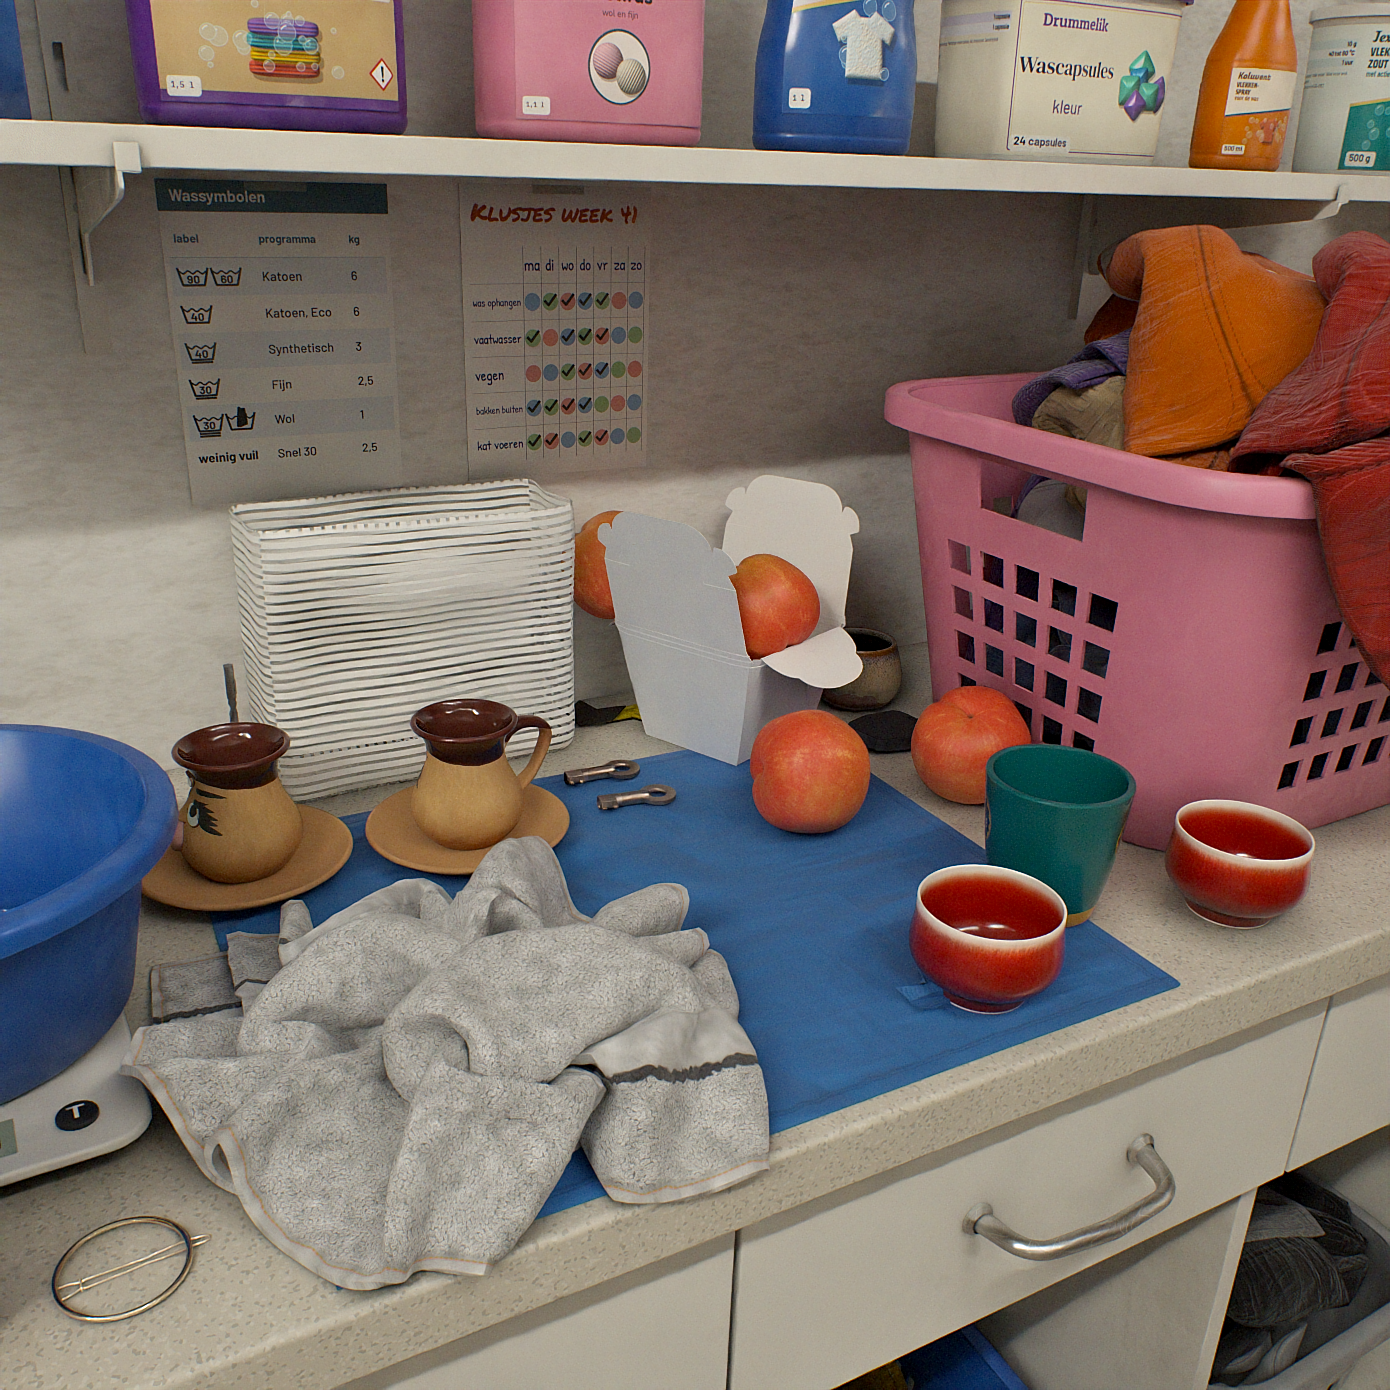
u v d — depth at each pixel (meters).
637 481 1.046
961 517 0.927
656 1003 0.604
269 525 0.901
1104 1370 1.082
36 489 0.839
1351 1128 0.918
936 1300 0.742
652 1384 0.647
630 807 0.908
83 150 0.574
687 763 0.978
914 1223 0.706
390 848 0.823
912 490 1.184
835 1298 0.695
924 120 1.056
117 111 0.787
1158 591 0.787
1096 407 0.887
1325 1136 0.903
